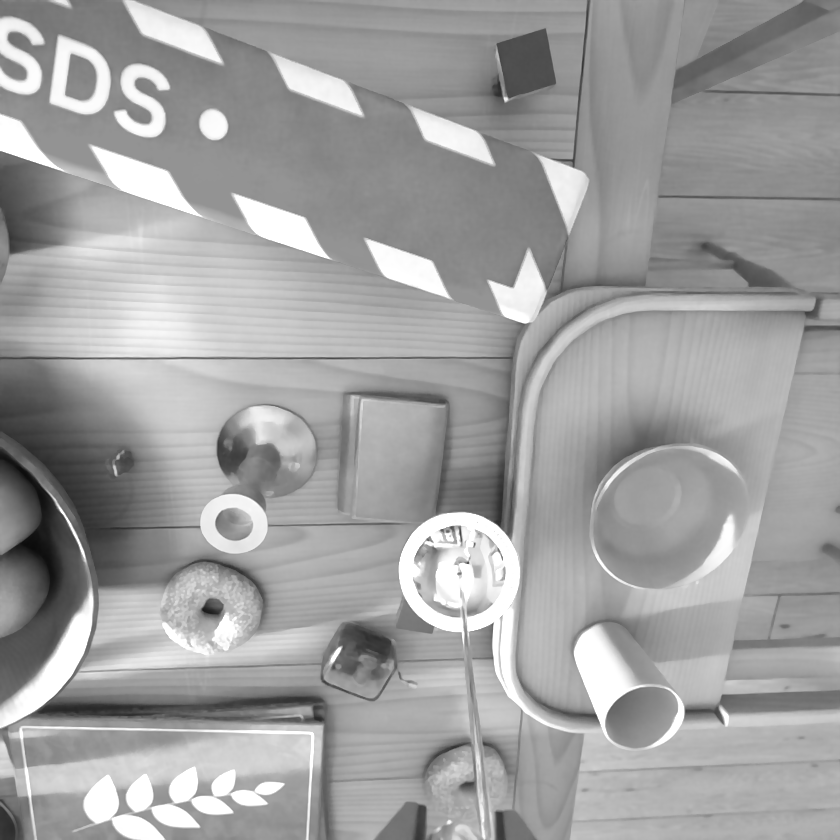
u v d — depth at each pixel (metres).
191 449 0.481
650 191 0.440
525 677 0.539
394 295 0.452
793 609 1.496
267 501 0.499
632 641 0.500
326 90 0.178
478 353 0.471
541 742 0.602
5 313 0.439
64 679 0.435
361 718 0.578
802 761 1.665
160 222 0.426
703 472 0.457
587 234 0.447
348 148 0.183
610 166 0.433
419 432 0.468
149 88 0.175
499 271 0.198
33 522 0.432
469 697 0.228
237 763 0.557
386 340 0.463
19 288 0.434
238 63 0.174
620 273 0.458
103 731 0.535
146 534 0.502
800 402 0.698
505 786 0.595
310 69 0.177
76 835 0.572
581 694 0.550
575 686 0.546
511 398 0.461
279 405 0.474
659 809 1.689
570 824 0.641
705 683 0.555
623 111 0.422
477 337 0.466
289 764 0.561
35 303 0.438
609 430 0.468
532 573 0.505
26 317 0.440
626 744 0.464
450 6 0.395
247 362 0.461
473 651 0.561
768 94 1.114
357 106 0.179
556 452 0.471
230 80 0.175
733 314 0.444
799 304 0.430
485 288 0.199
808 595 1.485
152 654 0.540
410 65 0.404
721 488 0.452
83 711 0.547
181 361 0.458
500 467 0.503
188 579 0.494
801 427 0.708
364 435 0.470
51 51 0.170
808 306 0.431
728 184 1.161
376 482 0.482
